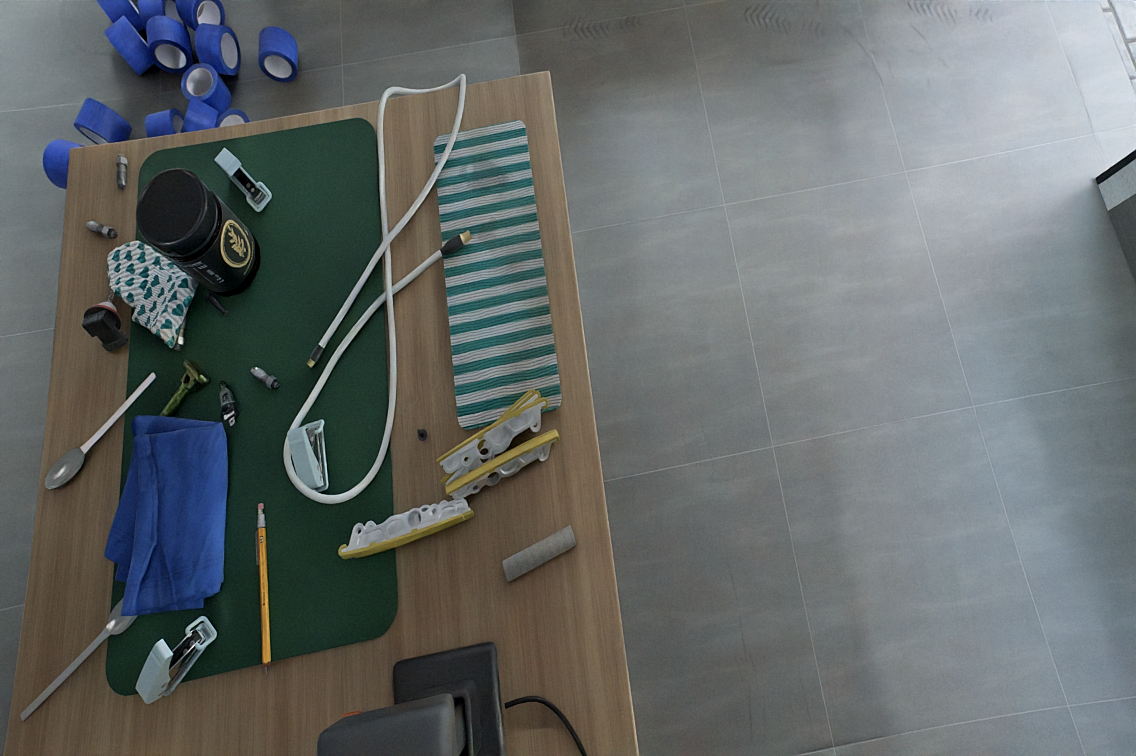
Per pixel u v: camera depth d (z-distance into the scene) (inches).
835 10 73.63
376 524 23.56
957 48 72.19
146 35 72.93
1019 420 61.51
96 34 72.89
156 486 23.22
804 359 63.09
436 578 23.20
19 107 70.44
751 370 62.82
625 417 61.67
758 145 69.20
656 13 73.64
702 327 63.95
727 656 56.25
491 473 24.15
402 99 28.34
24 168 68.60
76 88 71.11
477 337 25.34
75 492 24.04
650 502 59.63
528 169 27.23
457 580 23.18
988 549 58.52
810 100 70.61
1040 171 68.22
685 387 62.40
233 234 23.84
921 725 54.90
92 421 24.71
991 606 57.30
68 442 24.52
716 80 71.31
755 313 64.31
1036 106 70.20
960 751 54.44
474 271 26.05
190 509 22.92
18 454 61.00
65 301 25.95
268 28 67.86
